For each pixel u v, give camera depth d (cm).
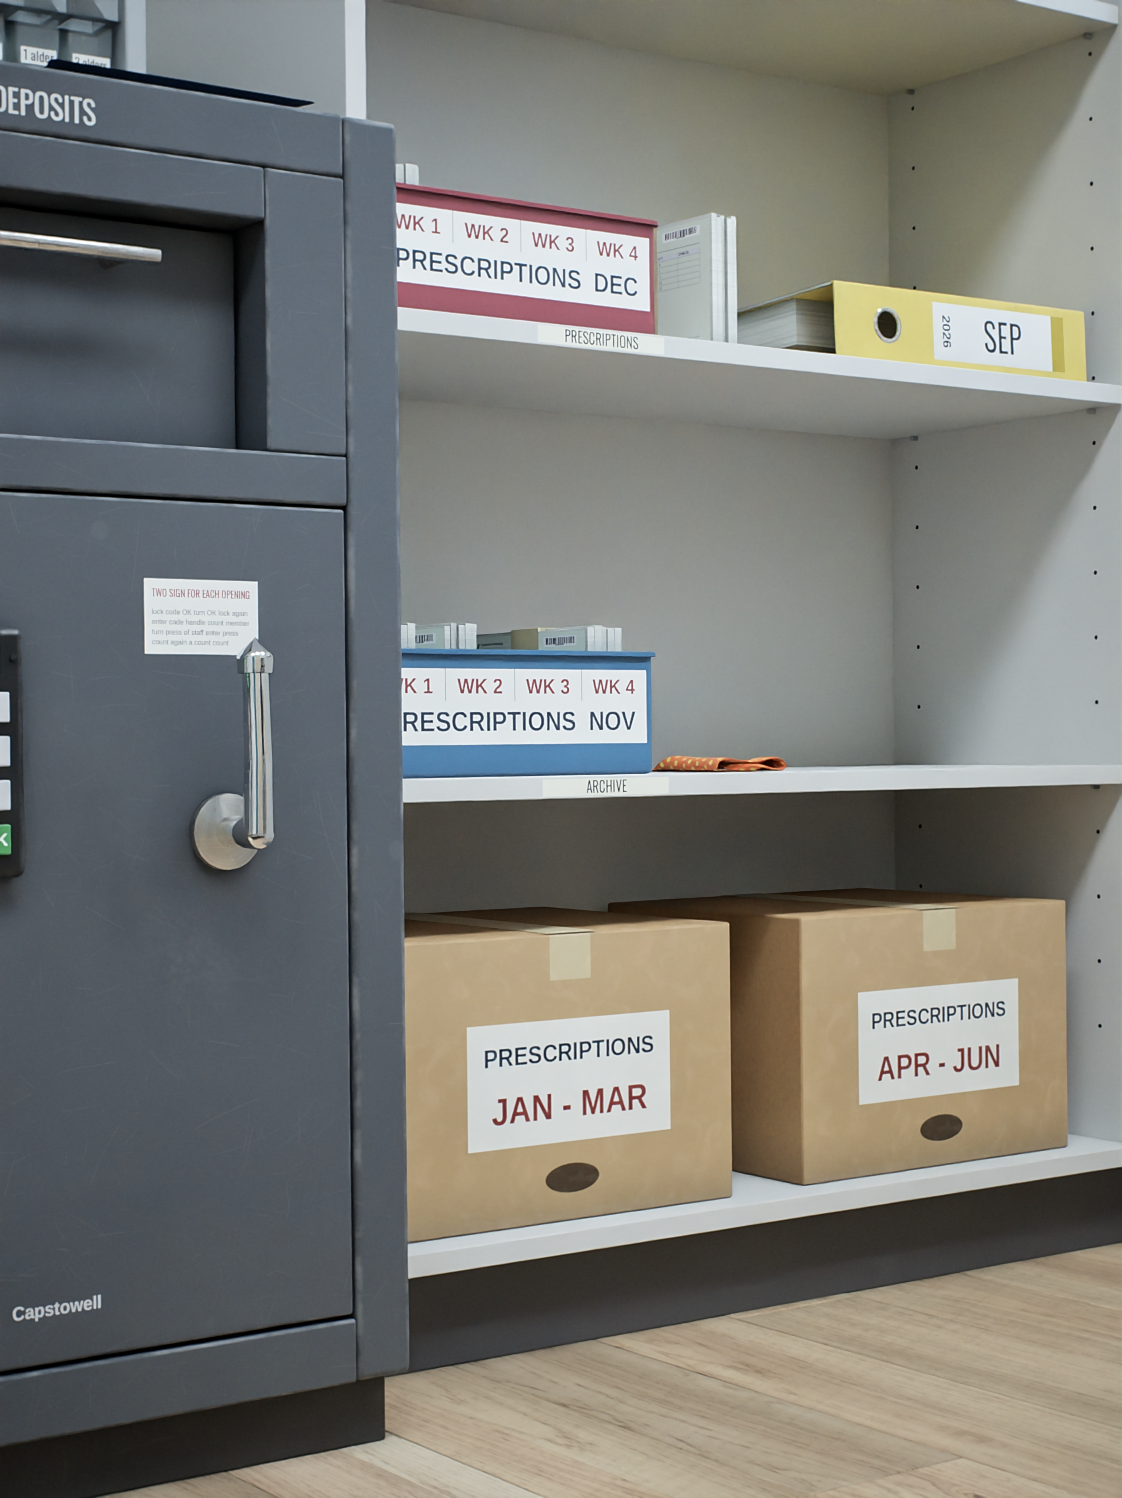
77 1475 164.8
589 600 246.7
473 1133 201.9
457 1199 201.0
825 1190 220.2
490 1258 198.4
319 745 173.5
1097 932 246.8
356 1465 172.5
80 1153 163.0
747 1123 228.3
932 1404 186.6
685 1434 179.2
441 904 236.4
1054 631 251.0
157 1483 168.3
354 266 175.2
